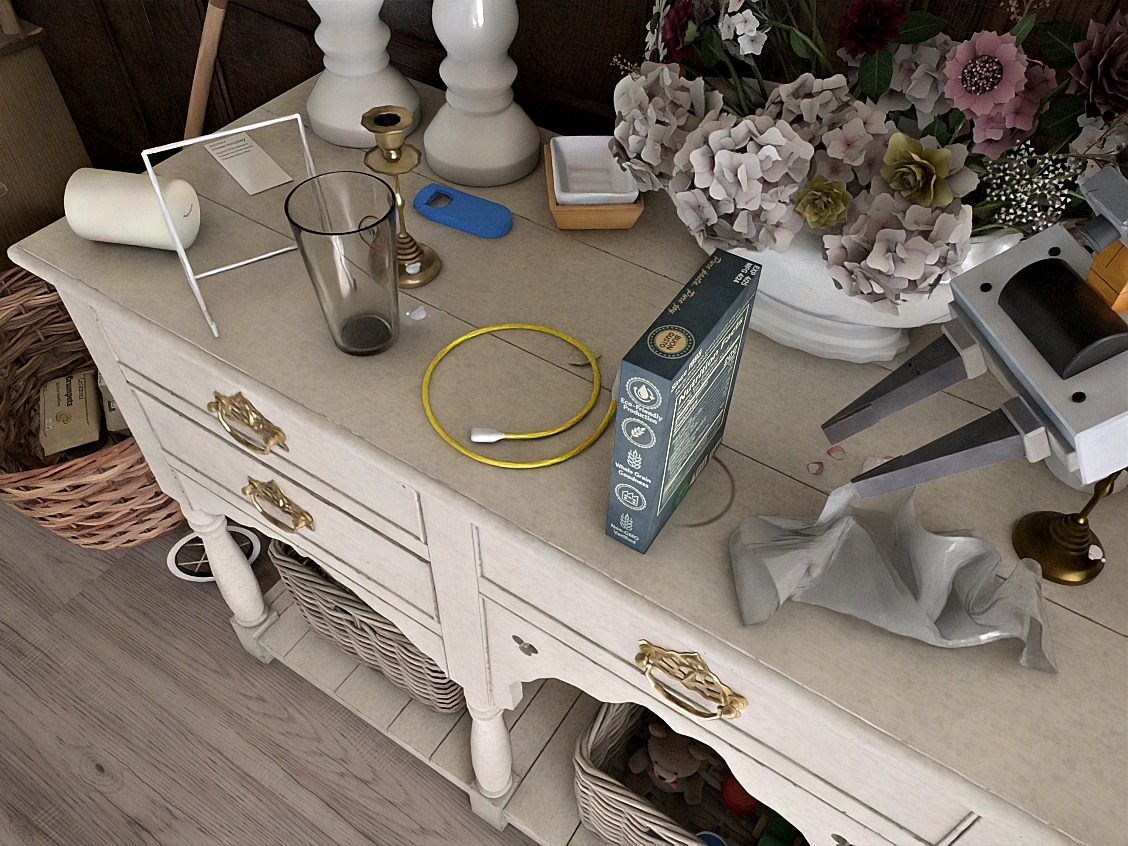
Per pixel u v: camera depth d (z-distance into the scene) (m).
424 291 0.886
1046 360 0.485
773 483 0.737
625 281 0.904
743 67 0.750
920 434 0.777
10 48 1.622
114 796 1.409
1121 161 0.478
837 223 0.656
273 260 0.912
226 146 1.044
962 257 0.646
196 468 1.093
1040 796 0.575
